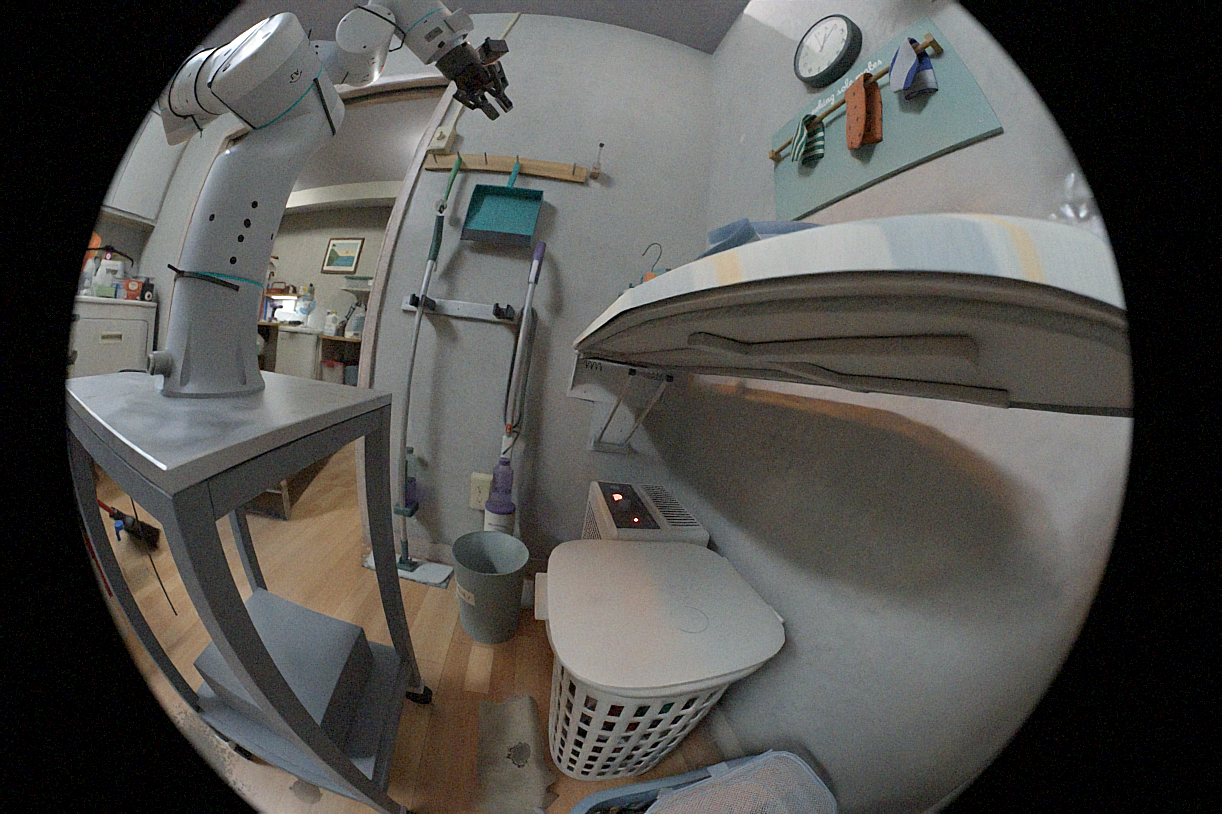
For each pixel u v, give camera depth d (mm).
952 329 72
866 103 270
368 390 366
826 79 339
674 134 985
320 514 1000
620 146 963
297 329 2170
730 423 796
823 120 403
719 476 804
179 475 56
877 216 343
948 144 152
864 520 348
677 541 639
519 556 832
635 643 296
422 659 564
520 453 1042
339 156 1579
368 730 212
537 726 443
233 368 172
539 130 906
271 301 2484
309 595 579
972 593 136
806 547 453
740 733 388
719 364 498
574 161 947
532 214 933
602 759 299
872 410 373
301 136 162
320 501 1092
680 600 384
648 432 1105
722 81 874
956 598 156
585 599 370
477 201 901
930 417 266
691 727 316
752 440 690
